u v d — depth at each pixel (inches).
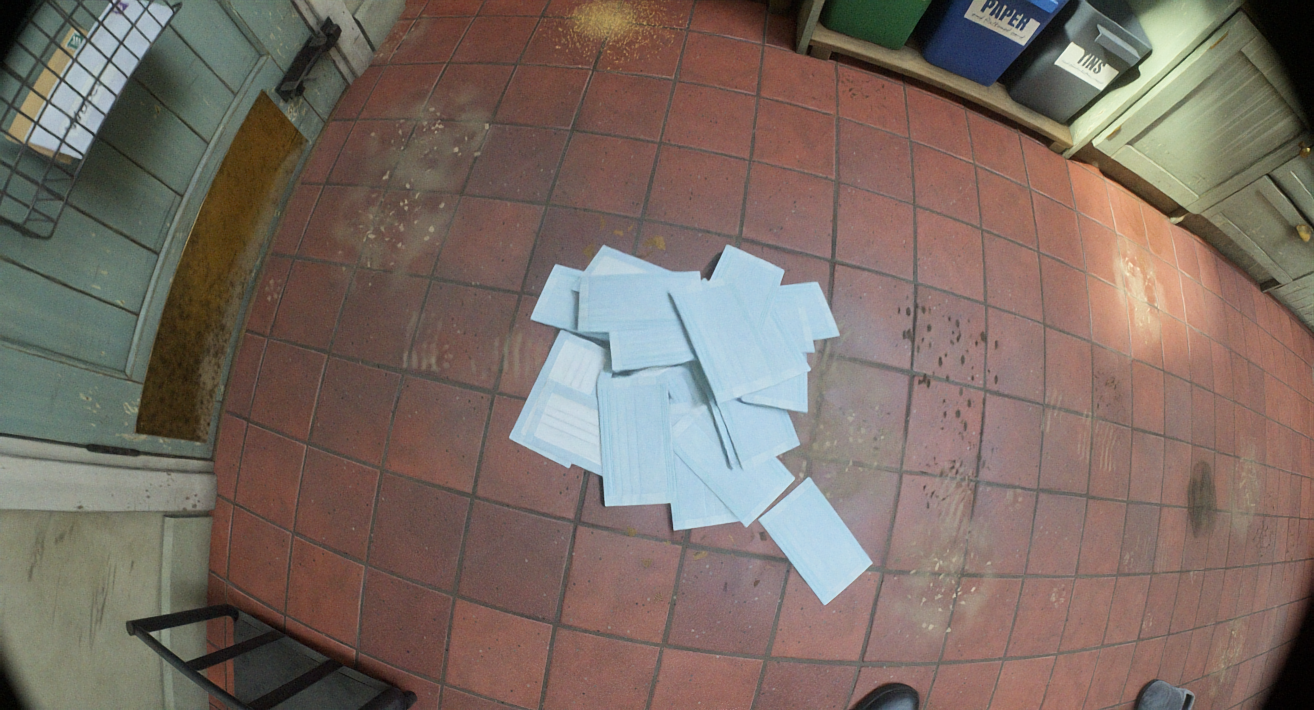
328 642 25.36
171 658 14.19
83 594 14.40
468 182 31.70
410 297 30.03
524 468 27.95
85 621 14.11
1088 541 26.44
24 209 10.17
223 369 27.97
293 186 31.59
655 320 27.53
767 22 35.15
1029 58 27.90
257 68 23.44
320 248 30.85
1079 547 26.46
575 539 27.16
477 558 26.87
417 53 34.58
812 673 25.38
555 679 25.38
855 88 33.74
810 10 29.53
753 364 26.31
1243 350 29.68
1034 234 31.42
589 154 32.06
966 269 30.62
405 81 33.88
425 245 30.74
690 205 31.26
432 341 29.44
